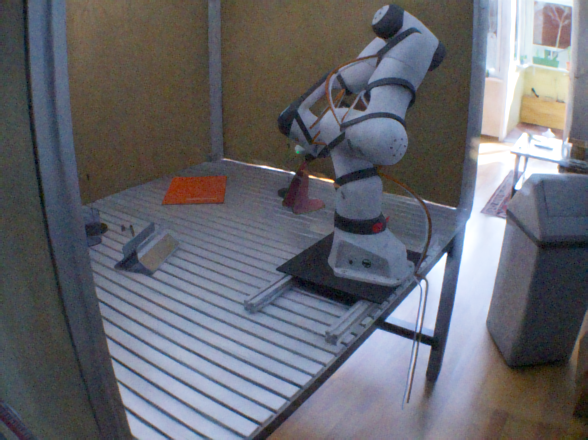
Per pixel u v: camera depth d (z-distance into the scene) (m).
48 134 0.398
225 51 2.142
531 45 7.170
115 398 0.532
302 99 1.406
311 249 1.383
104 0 1.625
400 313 2.500
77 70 1.627
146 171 2.028
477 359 2.125
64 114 0.407
